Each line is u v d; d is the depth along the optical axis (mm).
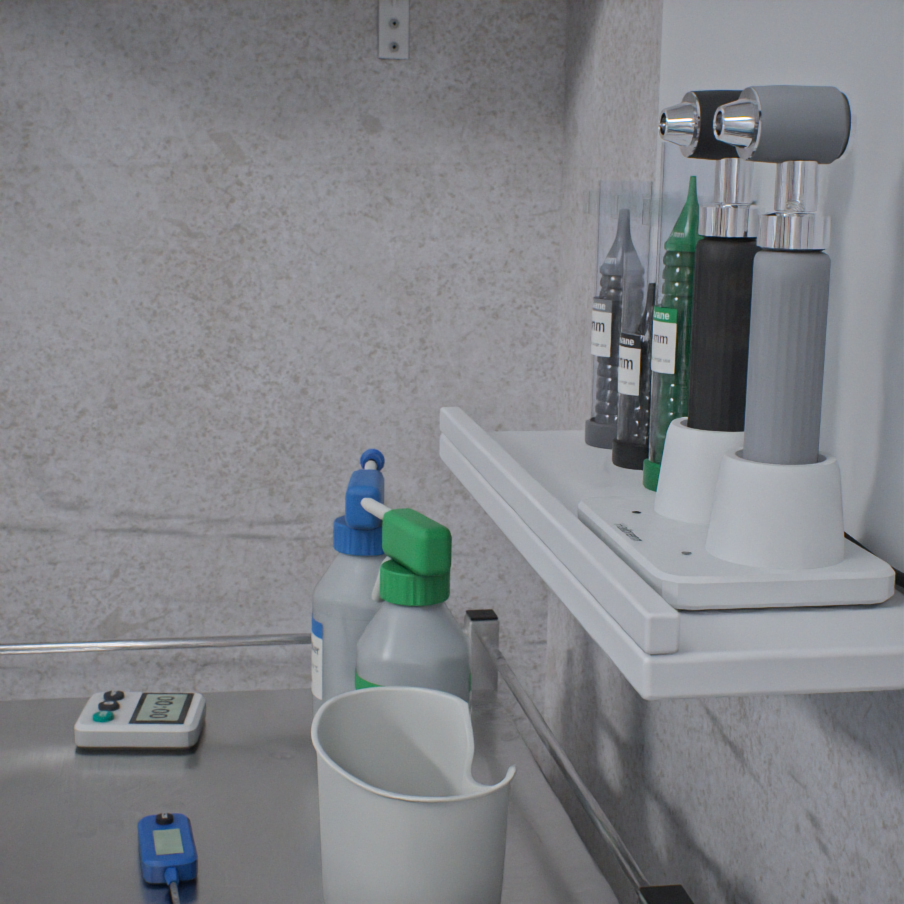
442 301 1169
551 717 1223
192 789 939
